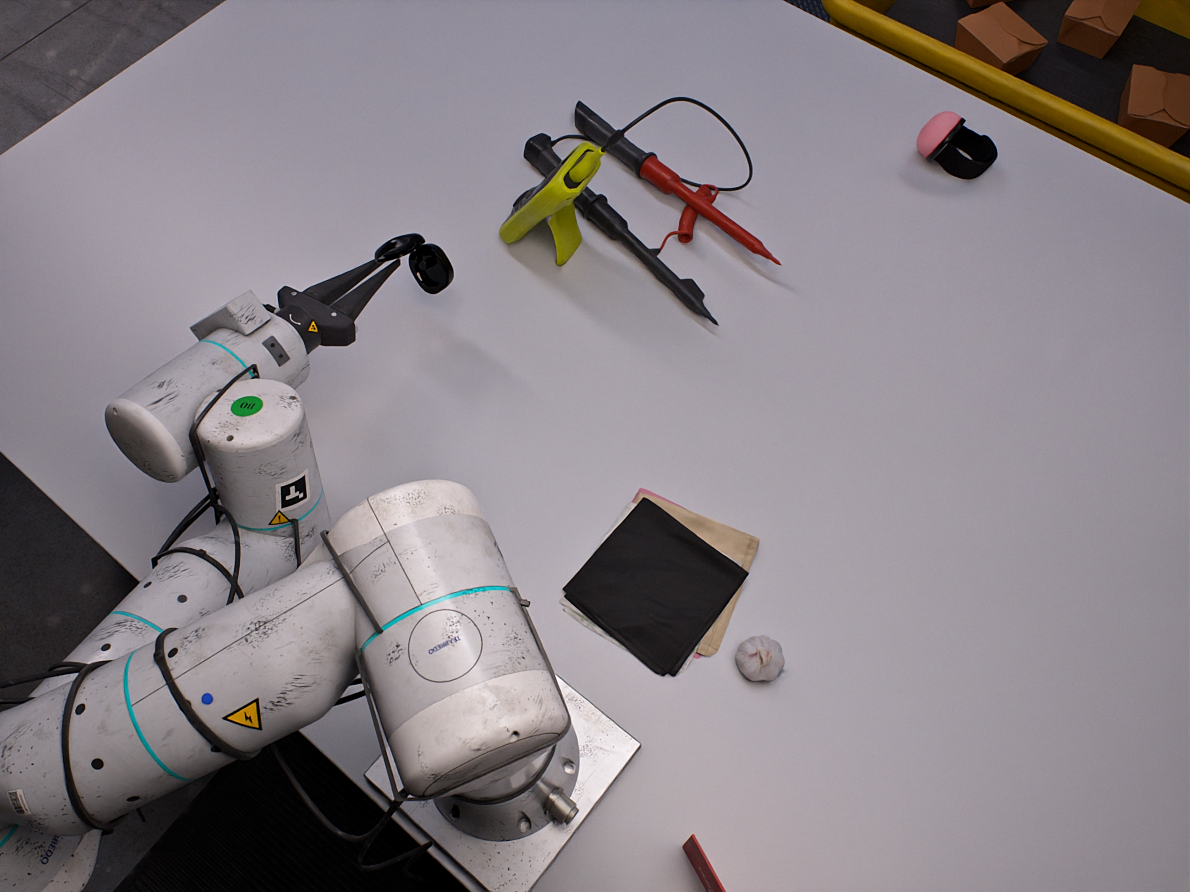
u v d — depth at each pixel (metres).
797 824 0.981
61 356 1.249
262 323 0.992
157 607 0.854
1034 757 1.009
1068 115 1.561
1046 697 1.038
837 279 1.299
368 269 1.159
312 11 1.553
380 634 0.636
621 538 1.108
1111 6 1.807
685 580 1.084
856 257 1.316
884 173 1.385
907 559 1.112
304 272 1.310
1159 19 1.908
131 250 1.329
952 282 1.295
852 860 0.965
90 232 1.345
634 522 1.117
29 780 0.642
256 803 1.808
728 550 1.108
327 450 1.183
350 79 1.481
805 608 1.086
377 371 1.236
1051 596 1.091
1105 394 1.213
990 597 1.091
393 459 1.177
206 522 1.140
